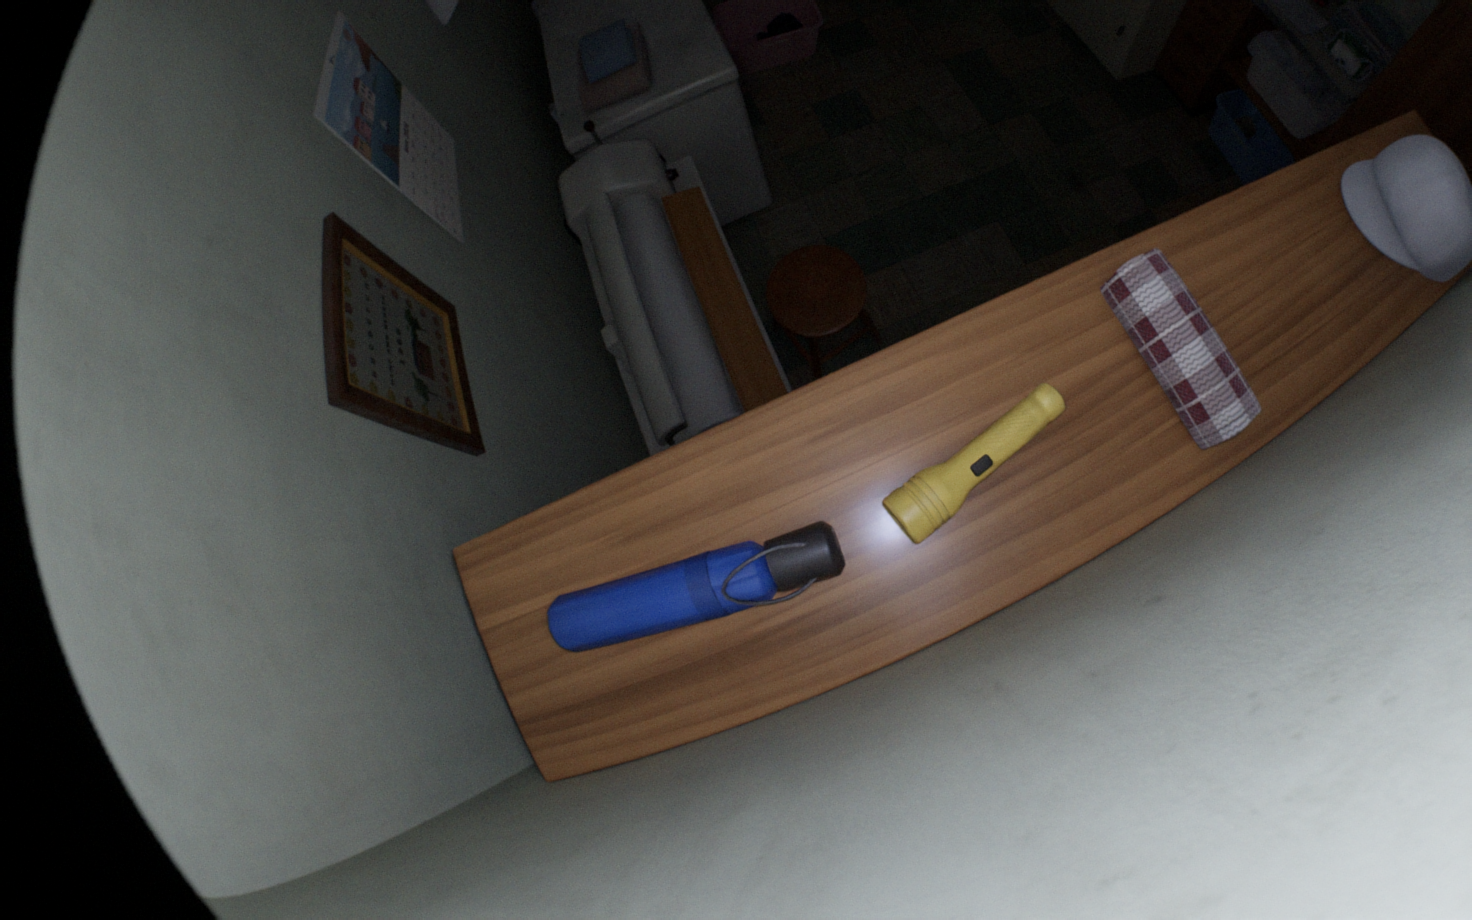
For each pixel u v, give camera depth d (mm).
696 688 439
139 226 223
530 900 165
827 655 449
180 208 285
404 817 311
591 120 1641
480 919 143
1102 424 500
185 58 267
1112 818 122
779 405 506
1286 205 565
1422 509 169
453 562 606
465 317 899
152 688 126
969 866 129
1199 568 293
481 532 700
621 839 233
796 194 2537
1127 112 2679
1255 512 325
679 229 1613
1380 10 1583
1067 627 326
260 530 321
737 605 424
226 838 112
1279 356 516
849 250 2460
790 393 510
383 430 571
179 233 283
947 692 313
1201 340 459
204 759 143
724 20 2682
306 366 460
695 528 477
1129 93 2716
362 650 386
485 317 979
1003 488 486
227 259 357
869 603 461
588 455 1223
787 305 1903
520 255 1271
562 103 1667
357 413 511
